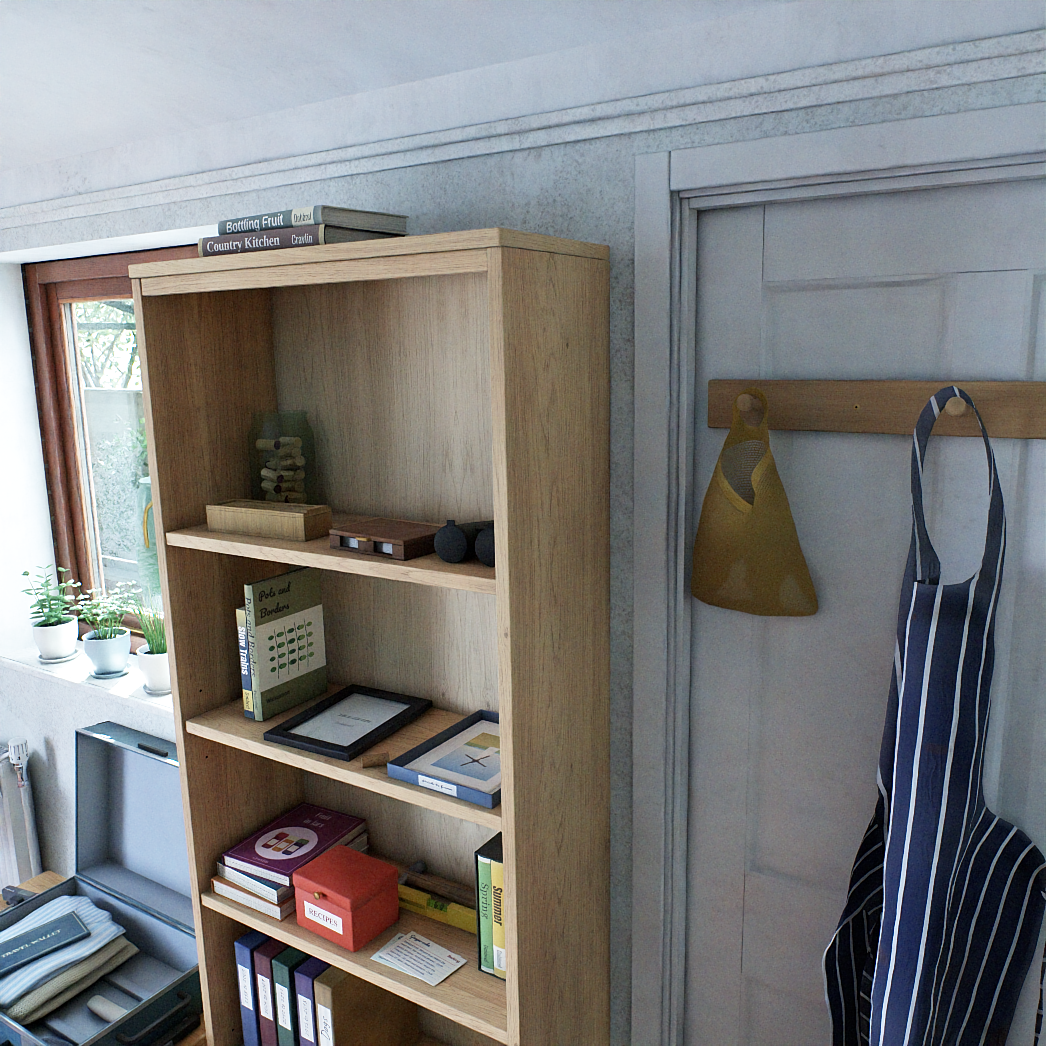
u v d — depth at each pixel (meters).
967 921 1.260
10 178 2.117
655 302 1.316
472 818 1.304
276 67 1.533
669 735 1.440
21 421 2.518
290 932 1.577
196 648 1.640
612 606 1.454
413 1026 1.790
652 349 1.331
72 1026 1.876
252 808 1.785
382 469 1.639
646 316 1.327
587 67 1.323
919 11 1.089
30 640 2.593
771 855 1.437
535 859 1.314
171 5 1.422
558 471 1.275
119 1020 1.744
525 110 1.387
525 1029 1.333
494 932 1.442
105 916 2.072
